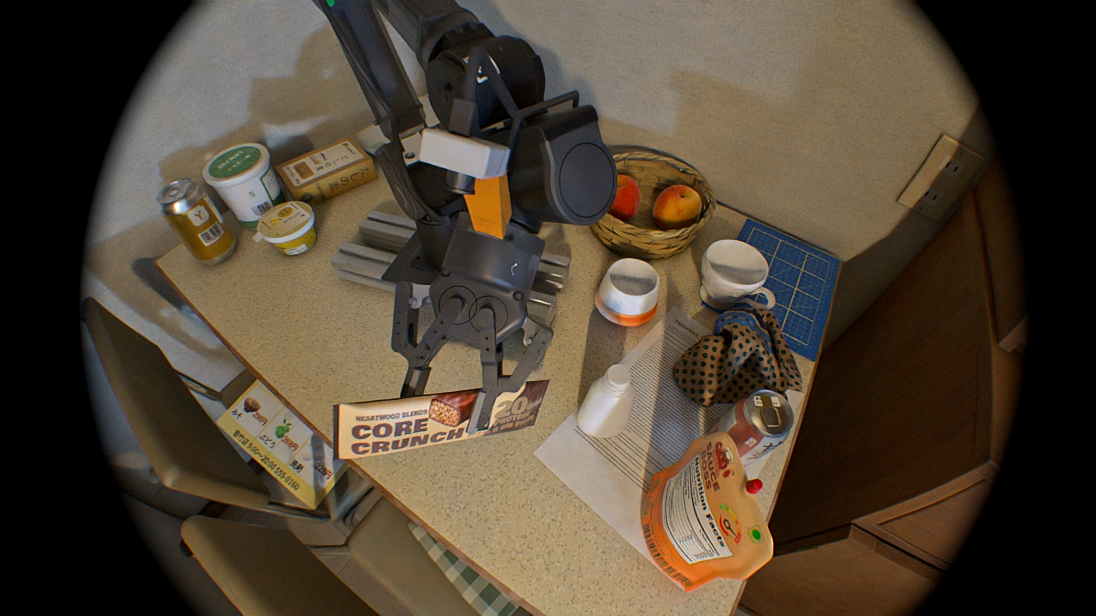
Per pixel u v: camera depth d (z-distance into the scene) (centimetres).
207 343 81.1
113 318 48.7
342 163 70.9
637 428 48.6
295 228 59.3
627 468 45.8
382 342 54.2
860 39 49.1
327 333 54.7
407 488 43.3
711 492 29.8
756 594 77.0
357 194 72.6
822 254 68.2
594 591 38.2
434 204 46.8
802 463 66.7
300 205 62.5
